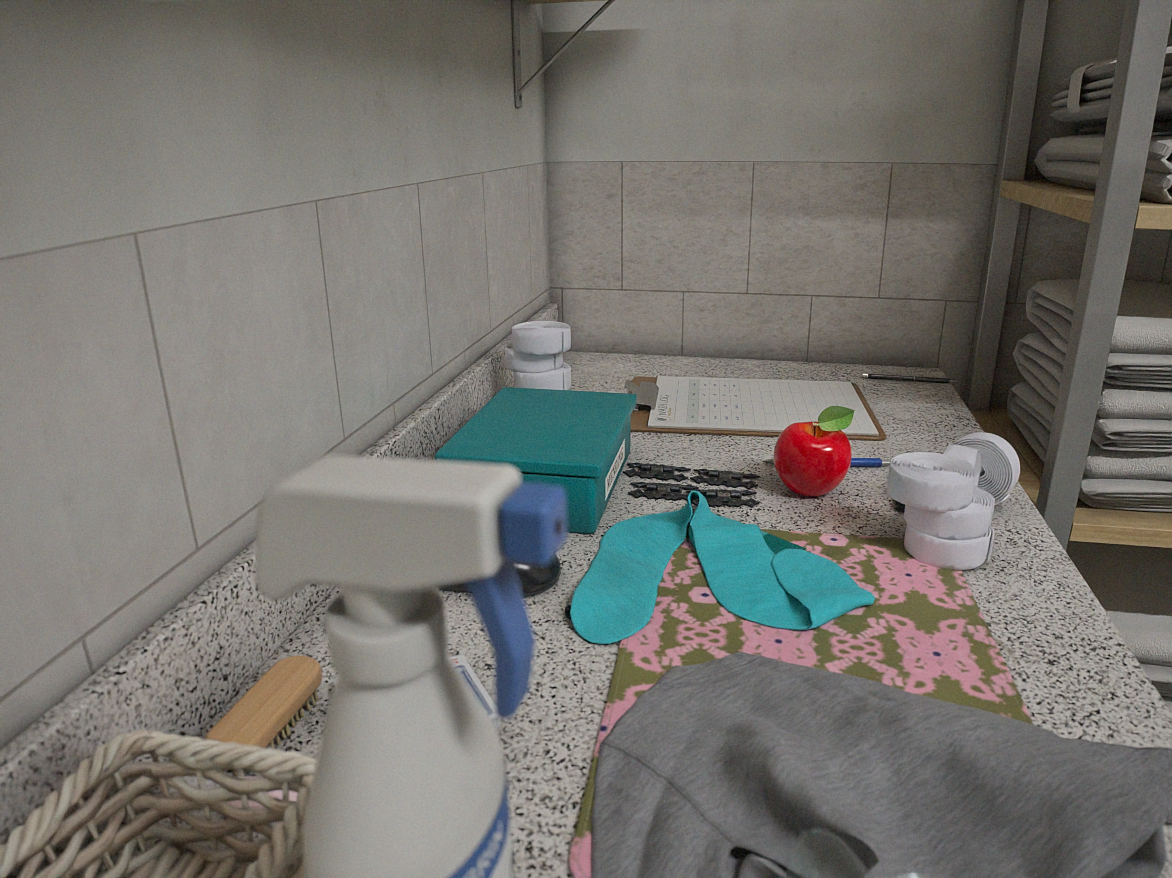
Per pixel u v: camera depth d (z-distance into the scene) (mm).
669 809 426
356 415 715
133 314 447
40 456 391
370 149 706
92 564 428
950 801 417
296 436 622
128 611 457
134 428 454
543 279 1301
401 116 761
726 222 1249
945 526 662
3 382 368
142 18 434
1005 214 1128
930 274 1212
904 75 1125
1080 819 369
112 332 433
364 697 224
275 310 583
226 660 521
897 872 385
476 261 991
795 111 1172
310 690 509
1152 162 776
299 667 519
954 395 1109
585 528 741
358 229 696
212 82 496
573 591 653
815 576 658
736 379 1167
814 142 1182
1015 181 1085
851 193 1196
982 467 771
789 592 626
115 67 419
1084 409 831
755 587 640
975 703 511
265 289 569
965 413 1039
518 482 212
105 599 439
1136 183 747
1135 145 736
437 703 232
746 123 1192
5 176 360
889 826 414
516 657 215
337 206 659
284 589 225
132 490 455
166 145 462
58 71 383
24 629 387
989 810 403
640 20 1172
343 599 227
